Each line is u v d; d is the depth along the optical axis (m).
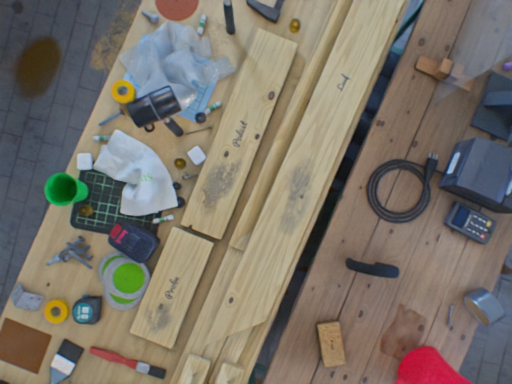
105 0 1.929
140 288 1.081
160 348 1.088
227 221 1.073
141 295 1.088
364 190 1.135
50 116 1.909
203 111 1.107
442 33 1.151
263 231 1.019
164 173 1.082
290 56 1.089
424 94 1.145
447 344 1.123
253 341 1.064
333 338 1.095
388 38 1.092
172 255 1.069
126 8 1.928
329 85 1.033
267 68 1.088
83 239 1.083
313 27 1.119
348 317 1.123
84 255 1.077
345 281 1.127
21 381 1.083
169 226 1.099
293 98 1.085
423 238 1.132
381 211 1.127
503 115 1.137
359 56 1.036
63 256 1.081
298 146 1.027
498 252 1.132
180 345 1.089
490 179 1.010
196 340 1.063
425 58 1.136
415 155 1.139
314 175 1.025
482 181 1.010
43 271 1.093
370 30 1.038
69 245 1.071
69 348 1.076
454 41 1.158
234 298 1.013
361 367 1.119
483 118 1.136
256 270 1.016
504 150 1.012
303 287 1.126
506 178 1.012
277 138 1.054
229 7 0.970
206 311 1.065
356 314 1.124
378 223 1.132
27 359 1.084
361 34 1.037
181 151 1.106
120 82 1.091
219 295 1.067
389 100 1.144
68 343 1.078
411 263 1.129
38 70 1.915
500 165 1.011
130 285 1.080
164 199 1.086
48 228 1.097
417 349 1.115
